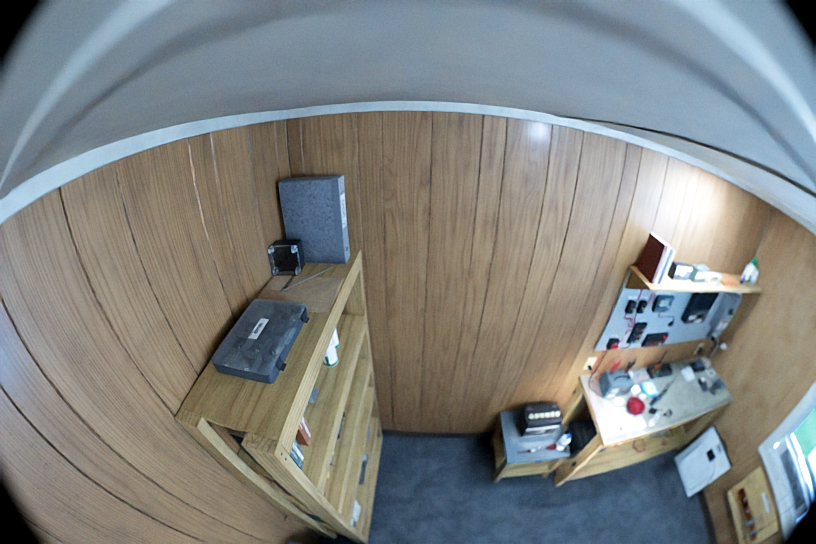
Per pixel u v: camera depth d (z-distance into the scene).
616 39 0.080
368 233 1.354
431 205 1.267
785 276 0.817
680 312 1.447
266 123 0.947
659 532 1.033
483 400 1.956
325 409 0.994
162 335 0.529
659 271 1.135
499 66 0.215
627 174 1.092
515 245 1.334
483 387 1.875
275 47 0.131
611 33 0.076
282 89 0.350
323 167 1.203
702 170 0.987
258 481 0.734
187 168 0.586
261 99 0.437
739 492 0.653
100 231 0.336
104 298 0.353
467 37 0.135
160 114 0.254
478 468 1.991
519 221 1.272
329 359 1.160
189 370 0.619
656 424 1.296
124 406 0.365
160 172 0.491
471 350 1.694
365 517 1.534
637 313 1.431
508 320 1.563
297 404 0.651
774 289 0.937
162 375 0.511
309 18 0.094
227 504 0.634
